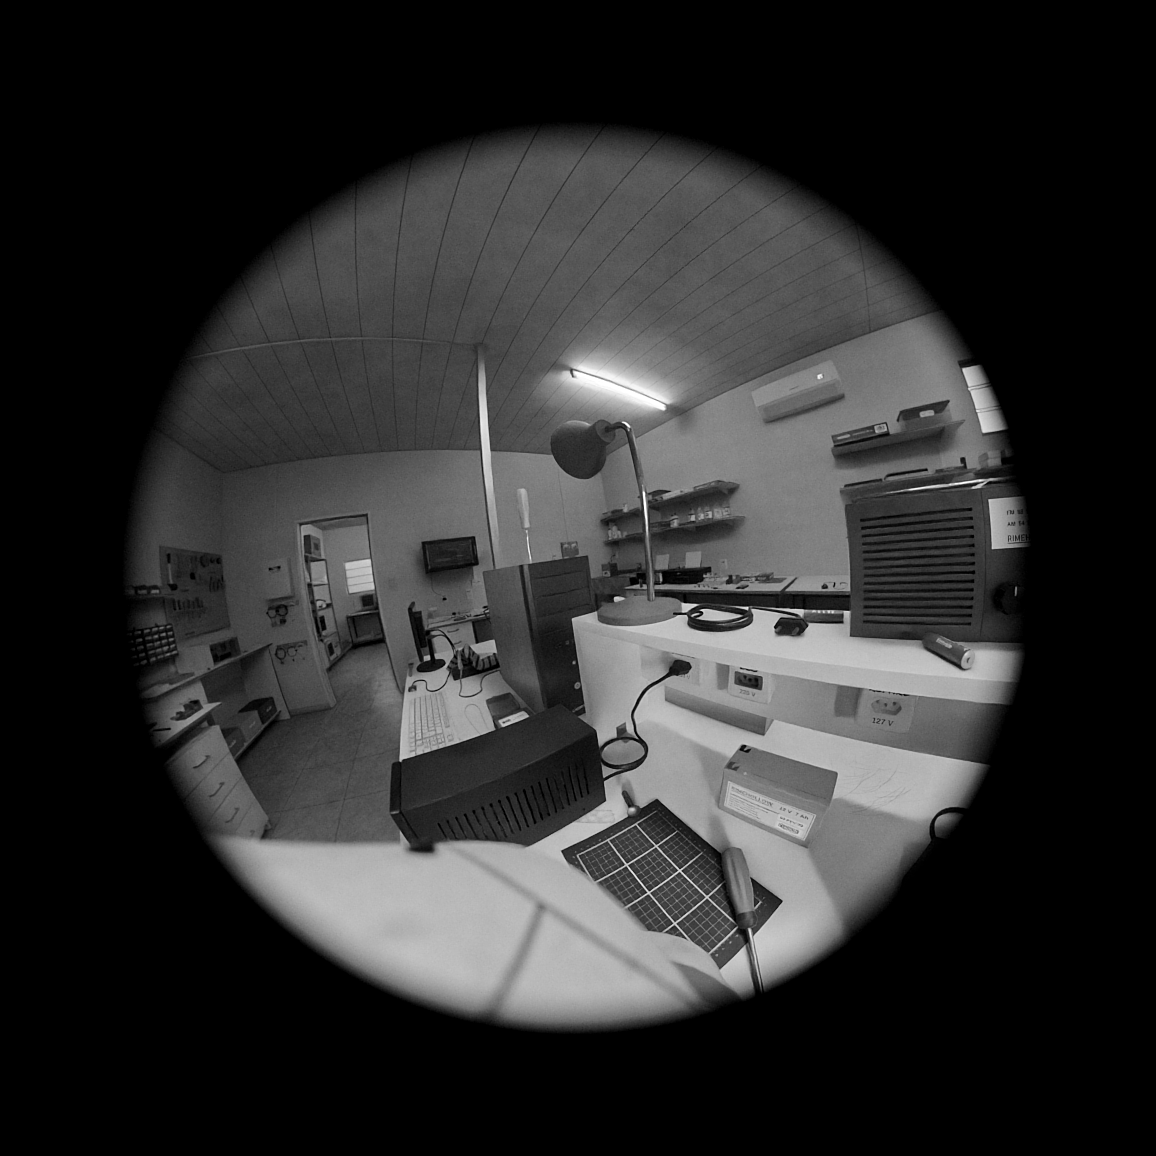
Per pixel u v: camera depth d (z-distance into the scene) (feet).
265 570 5.397
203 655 2.673
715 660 0.812
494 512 4.750
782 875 0.486
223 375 1.896
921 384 2.399
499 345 4.607
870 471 4.211
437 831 0.686
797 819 0.608
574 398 7.386
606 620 1.335
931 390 2.245
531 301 3.529
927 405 2.231
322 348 2.885
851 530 0.552
